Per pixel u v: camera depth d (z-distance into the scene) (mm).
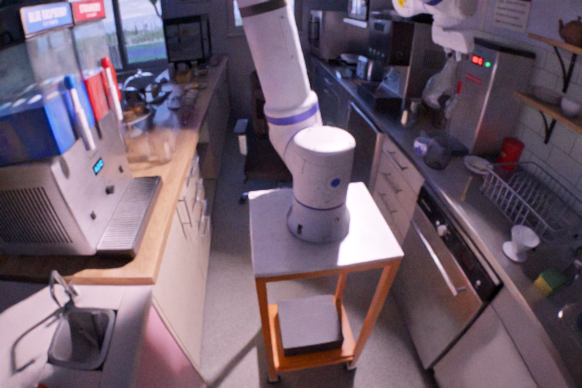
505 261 768
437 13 709
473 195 1054
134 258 793
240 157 3125
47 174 580
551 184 1065
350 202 977
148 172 1187
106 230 820
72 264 753
